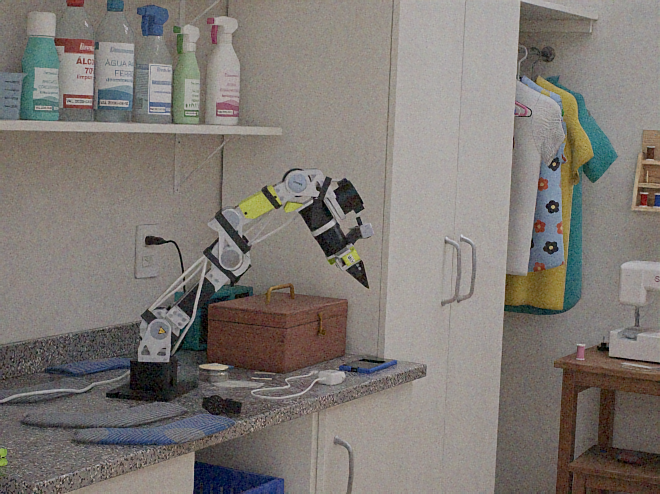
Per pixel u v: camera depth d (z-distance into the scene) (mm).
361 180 3234
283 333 2961
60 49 2747
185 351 3197
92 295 3051
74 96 2752
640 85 4468
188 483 2423
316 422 2840
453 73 3434
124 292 3149
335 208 2690
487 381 3788
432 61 3326
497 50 3658
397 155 3207
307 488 2843
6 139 2776
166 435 2318
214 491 2873
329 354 3156
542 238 4255
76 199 2977
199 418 2450
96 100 2857
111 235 3091
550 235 4244
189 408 2587
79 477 2115
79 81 2752
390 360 3131
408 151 3255
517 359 4746
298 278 3339
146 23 2936
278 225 3359
